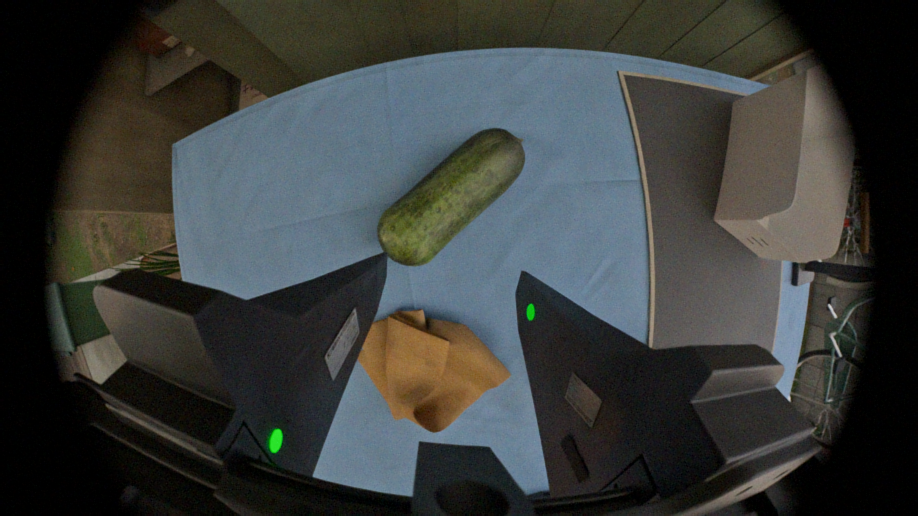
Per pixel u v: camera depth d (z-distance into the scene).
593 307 0.272
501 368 0.233
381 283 0.099
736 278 0.266
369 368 0.271
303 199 0.259
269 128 0.249
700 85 0.236
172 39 0.447
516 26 0.279
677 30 0.248
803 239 0.199
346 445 0.294
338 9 0.204
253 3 0.157
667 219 0.258
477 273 0.268
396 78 0.245
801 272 0.256
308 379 0.055
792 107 0.152
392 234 0.212
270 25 0.192
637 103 0.243
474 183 0.211
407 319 0.260
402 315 0.264
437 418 0.236
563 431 0.064
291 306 0.053
